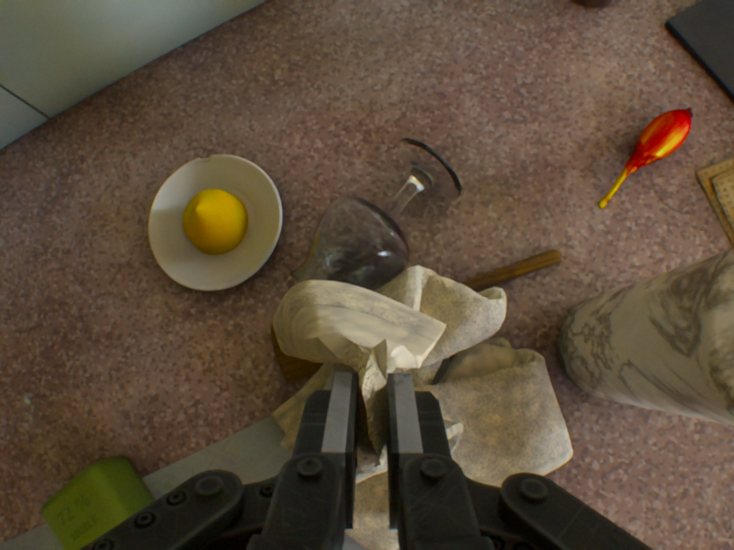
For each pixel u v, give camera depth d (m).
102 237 0.424
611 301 0.282
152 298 0.408
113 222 0.426
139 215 0.424
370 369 0.123
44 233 0.432
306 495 0.083
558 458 0.334
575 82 0.406
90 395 0.398
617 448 0.349
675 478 0.341
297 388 0.382
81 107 0.453
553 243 0.383
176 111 0.440
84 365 0.404
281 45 0.442
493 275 0.369
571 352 0.330
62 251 0.426
